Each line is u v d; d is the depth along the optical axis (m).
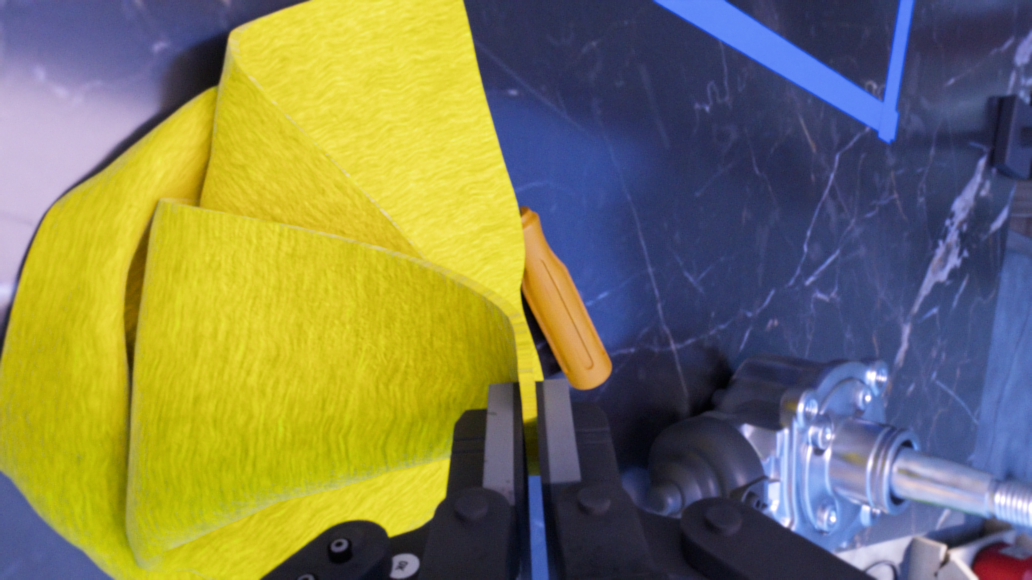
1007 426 3.087
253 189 0.197
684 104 0.369
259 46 0.214
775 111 0.422
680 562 0.110
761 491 0.329
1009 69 0.651
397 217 0.260
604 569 0.104
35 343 0.190
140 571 0.211
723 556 0.104
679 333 0.385
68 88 0.201
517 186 0.305
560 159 0.319
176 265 0.184
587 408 0.151
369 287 0.170
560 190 0.321
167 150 0.197
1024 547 2.912
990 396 2.917
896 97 0.517
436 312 0.163
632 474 0.372
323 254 0.173
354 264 0.170
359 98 0.244
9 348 0.192
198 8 0.220
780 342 0.451
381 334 0.172
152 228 0.192
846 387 0.368
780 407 0.347
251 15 0.230
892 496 0.365
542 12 0.304
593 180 0.333
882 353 0.545
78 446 0.189
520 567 0.122
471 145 0.271
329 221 0.196
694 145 0.378
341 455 0.178
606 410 0.355
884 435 0.353
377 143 0.252
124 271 0.188
